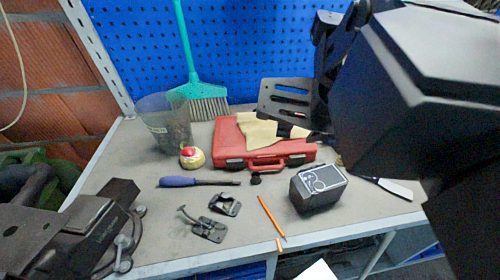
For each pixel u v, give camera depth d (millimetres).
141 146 712
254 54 791
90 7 600
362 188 584
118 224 445
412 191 578
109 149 698
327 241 479
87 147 990
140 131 777
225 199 551
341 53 121
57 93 791
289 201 548
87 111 864
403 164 61
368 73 61
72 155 1006
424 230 916
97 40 651
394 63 52
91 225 382
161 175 613
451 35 62
